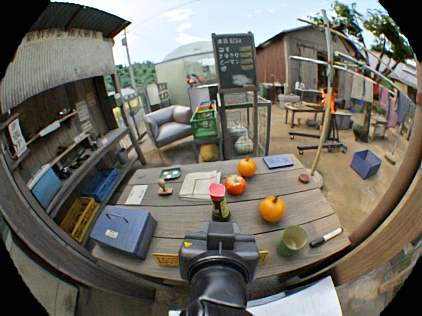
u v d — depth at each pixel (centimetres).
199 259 11.4
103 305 40.4
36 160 55.3
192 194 51.1
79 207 110.3
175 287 69.1
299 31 274.5
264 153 184.5
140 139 297.2
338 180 127.3
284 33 290.0
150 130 177.6
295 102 376.6
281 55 368.4
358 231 22.6
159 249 34.4
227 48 104.7
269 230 36.1
